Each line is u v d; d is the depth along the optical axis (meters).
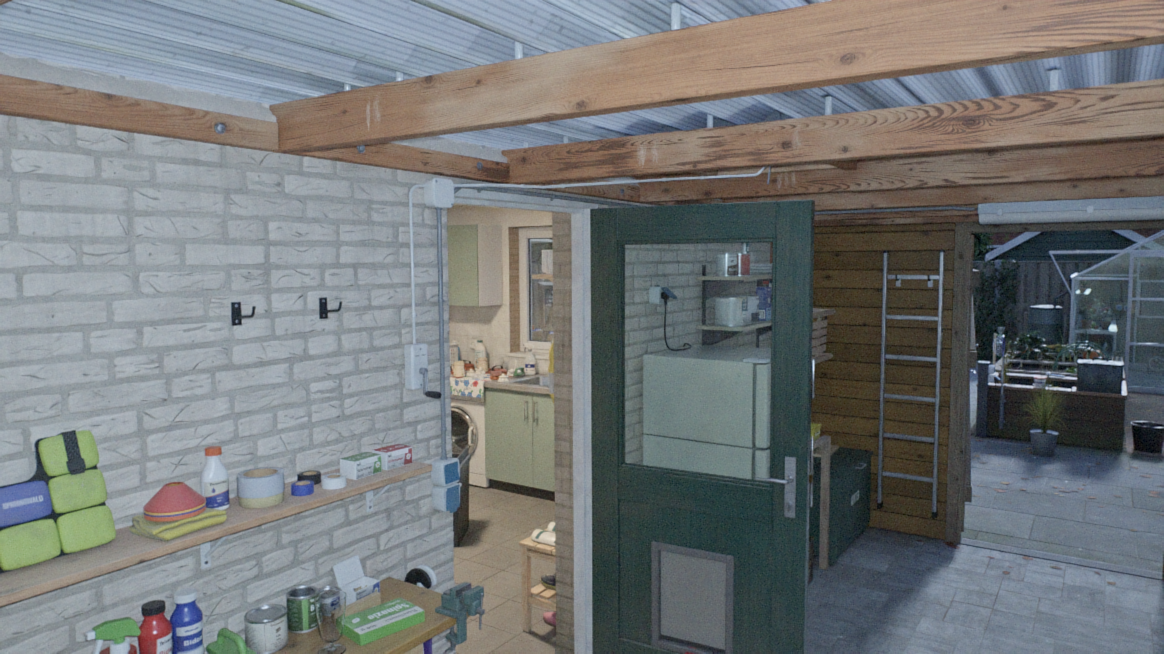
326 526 2.201
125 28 1.367
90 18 1.316
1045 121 1.840
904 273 5.235
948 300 5.095
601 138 2.604
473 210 7.071
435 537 2.568
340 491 1.998
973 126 1.925
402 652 1.974
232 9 1.314
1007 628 3.978
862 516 5.257
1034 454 7.497
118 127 1.660
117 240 1.710
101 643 1.571
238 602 1.986
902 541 5.212
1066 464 7.127
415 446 2.475
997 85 1.826
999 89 1.870
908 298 5.232
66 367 1.635
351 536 2.276
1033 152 2.641
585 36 1.527
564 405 3.571
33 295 1.579
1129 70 1.812
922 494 5.270
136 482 1.762
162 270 1.794
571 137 2.720
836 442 5.571
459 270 6.762
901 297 5.256
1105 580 4.562
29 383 1.580
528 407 6.119
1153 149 2.459
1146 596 4.343
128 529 1.723
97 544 1.596
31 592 1.421
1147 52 1.707
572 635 3.639
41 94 1.536
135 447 1.758
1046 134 1.841
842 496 4.827
